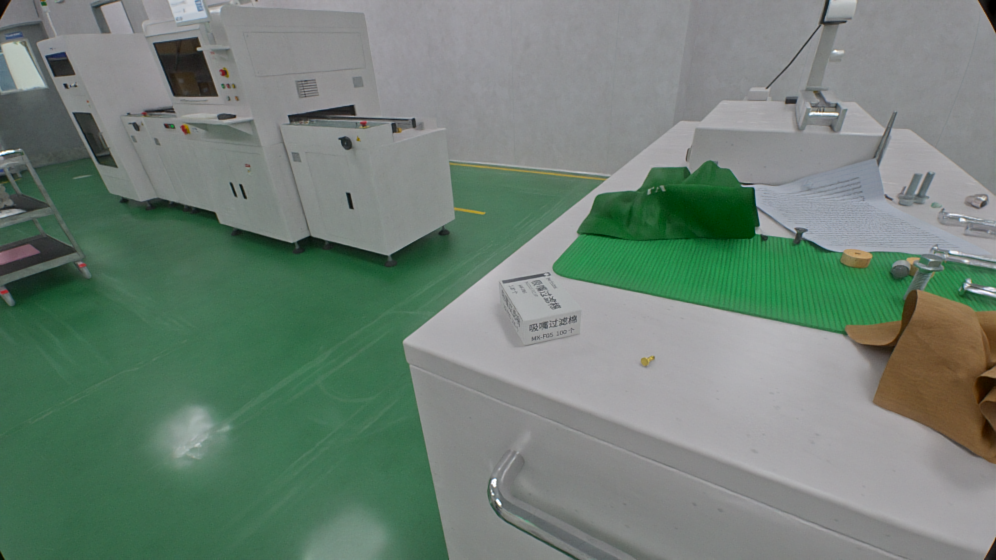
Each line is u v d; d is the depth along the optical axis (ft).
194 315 7.884
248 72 8.205
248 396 5.880
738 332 1.322
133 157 13.282
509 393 1.205
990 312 1.126
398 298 8.094
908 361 0.986
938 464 0.878
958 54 10.568
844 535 0.857
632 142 14.025
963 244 1.776
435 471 1.680
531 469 1.324
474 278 8.659
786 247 1.814
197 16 7.256
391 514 4.257
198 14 7.218
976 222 1.910
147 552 4.009
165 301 8.415
